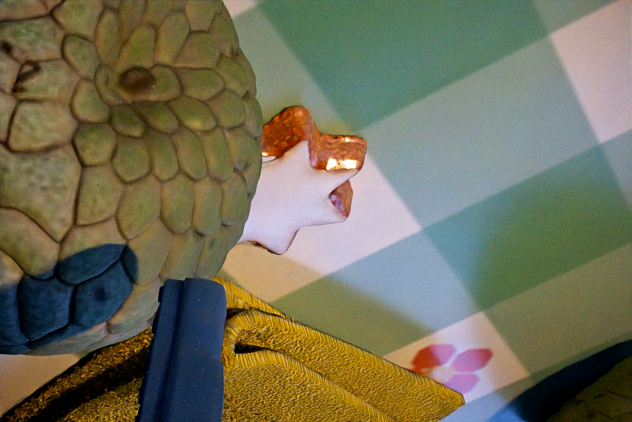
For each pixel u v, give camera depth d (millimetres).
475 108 383
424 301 457
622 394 486
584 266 464
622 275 474
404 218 417
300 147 364
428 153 394
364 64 358
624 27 370
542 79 380
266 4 333
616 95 393
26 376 437
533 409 540
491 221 429
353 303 448
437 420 492
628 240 457
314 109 367
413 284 448
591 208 437
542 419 549
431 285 451
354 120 375
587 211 437
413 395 473
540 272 460
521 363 508
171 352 204
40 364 434
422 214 417
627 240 457
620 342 513
